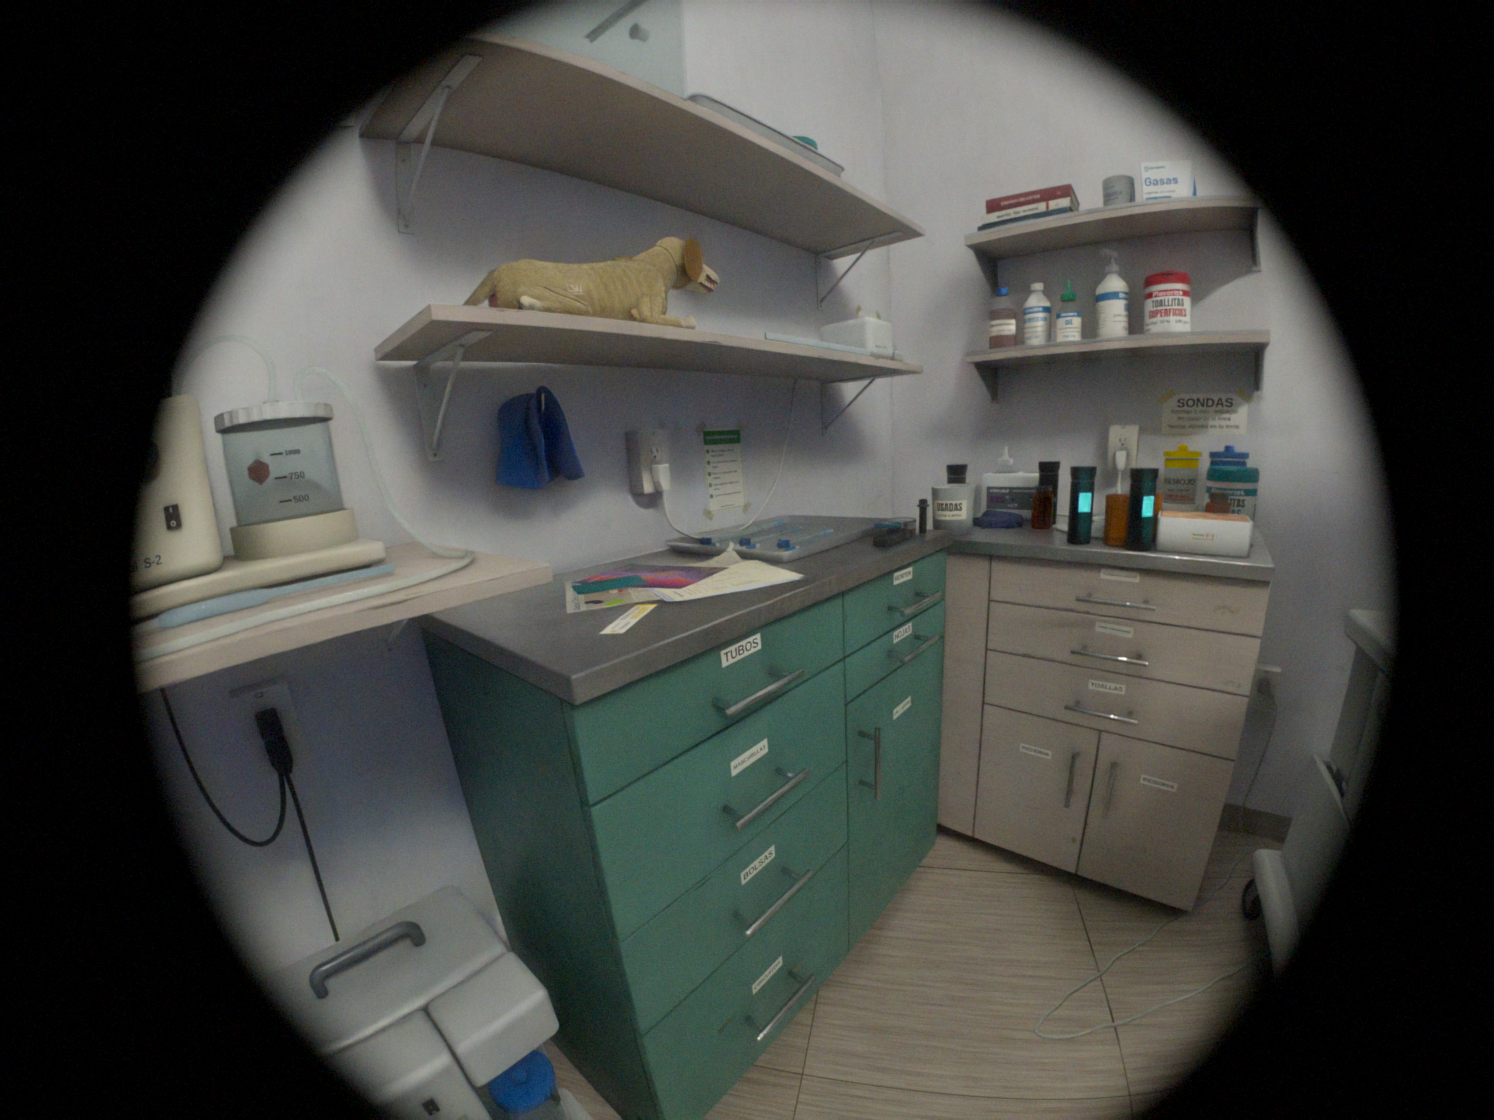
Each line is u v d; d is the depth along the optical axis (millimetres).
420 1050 522
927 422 1749
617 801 584
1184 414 1289
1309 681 1222
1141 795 1134
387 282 702
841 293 1515
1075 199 1251
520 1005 591
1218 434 1250
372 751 773
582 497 995
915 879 1396
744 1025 829
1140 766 1124
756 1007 848
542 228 860
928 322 1664
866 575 901
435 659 792
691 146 820
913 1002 1059
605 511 1036
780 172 933
